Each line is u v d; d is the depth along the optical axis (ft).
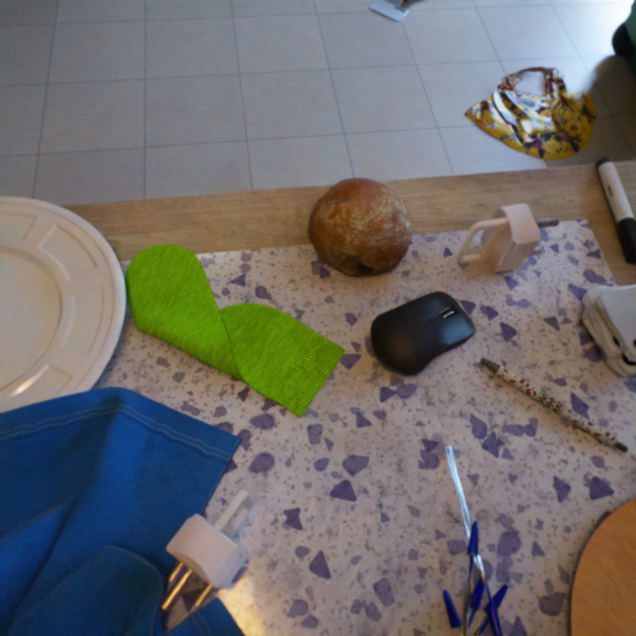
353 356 1.570
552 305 1.691
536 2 7.175
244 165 5.539
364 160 5.665
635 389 1.571
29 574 1.201
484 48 6.656
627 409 1.540
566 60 6.636
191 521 1.153
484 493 1.407
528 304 1.687
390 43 6.599
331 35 6.608
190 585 1.268
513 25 6.909
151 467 1.382
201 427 1.439
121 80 6.027
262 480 1.390
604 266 1.773
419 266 1.732
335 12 6.828
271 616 1.248
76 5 6.603
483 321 1.649
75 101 5.833
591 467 1.455
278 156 5.624
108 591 1.172
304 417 1.475
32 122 5.654
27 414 1.347
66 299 1.552
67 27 6.400
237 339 1.566
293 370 1.528
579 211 1.882
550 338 1.635
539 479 1.432
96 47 6.263
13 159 5.404
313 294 1.661
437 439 1.467
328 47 6.497
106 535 1.291
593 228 1.850
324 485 1.393
